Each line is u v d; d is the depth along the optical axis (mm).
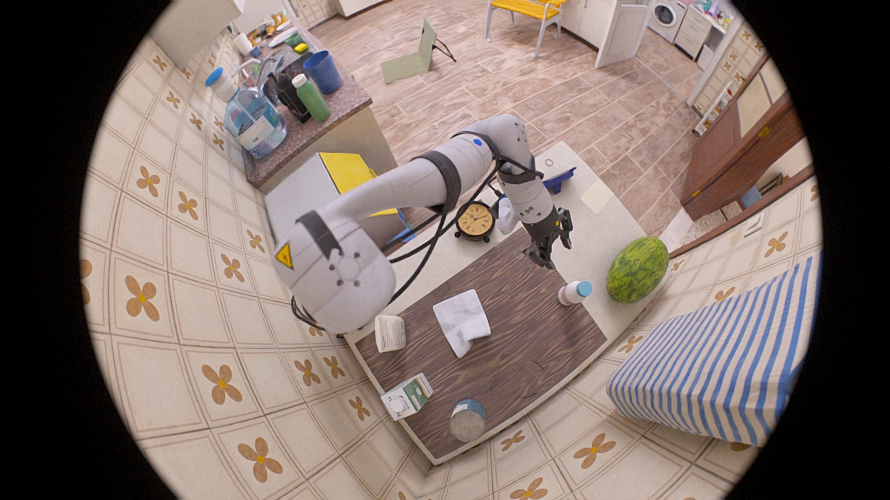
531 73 2075
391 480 522
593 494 237
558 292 809
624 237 834
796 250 180
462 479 539
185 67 512
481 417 623
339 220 219
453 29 2422
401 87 2156
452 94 2060
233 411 291
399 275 879
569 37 2258
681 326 320
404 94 2121
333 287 200
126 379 113
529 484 371
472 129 401
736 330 166
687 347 248
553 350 759
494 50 2223
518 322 797
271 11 1542
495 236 884
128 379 117
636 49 1986
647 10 1383
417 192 288
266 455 284
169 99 405
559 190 897
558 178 845
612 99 1925
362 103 942
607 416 431
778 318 101
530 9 1810
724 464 99
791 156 806
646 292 653
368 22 2736
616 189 1675
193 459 143
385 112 2075
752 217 441
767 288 145
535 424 639
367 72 2301
